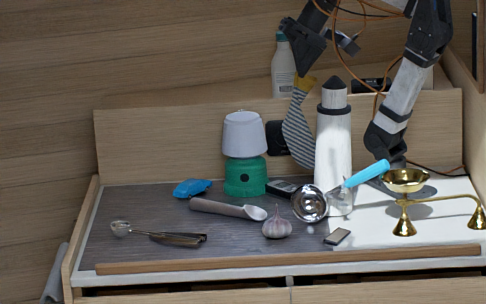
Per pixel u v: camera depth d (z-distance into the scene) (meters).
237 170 2.714
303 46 2.691
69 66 2.993
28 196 3.027
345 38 2.688
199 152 2.845
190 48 3.060
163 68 3.051
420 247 2.354
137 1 2.998
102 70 3.015
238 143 2.692
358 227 2.526
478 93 2.612
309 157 2.749
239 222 2.585
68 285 2.385
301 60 2.701
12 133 2.995
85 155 3.050
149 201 2.737
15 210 3.023
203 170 2.859
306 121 2.819
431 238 2.449
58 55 2.981
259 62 3.107
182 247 2.475
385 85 2.851
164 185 2.831
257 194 2.728
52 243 3.053
